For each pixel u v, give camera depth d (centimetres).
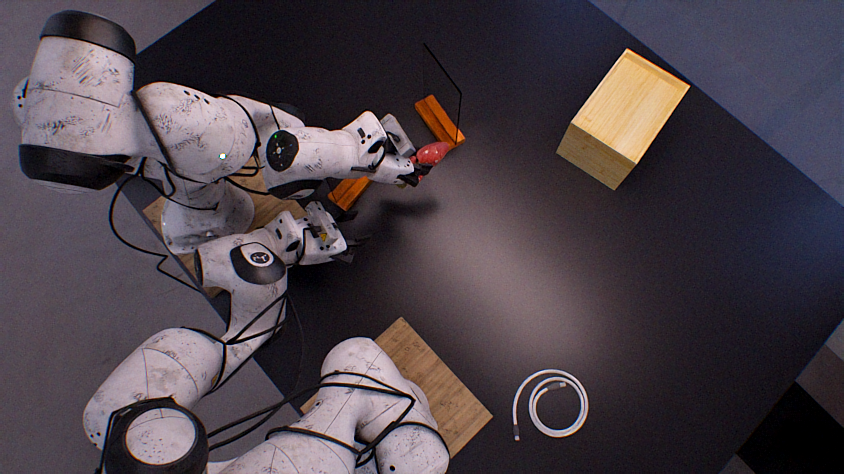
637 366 115.4
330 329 118.3
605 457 109.6
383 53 141.4
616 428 111.4
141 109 61.2
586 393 113.7
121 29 61.5
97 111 59.3
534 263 122.9
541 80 138.5
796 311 118.9
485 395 113.7
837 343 183.7
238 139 72.3
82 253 201.8
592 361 115.8
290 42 142.7
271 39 143.1
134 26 235.5
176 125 62.5
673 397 113.3
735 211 126.7
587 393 113.7
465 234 125.2
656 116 120.5
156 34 234.0
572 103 136.3
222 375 77.2
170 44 142.9
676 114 135.2
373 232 125.5
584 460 109.4
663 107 121.3
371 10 145.9
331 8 146.2
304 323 118.8
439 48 141.8
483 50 141.5
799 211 126.6
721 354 116.0
